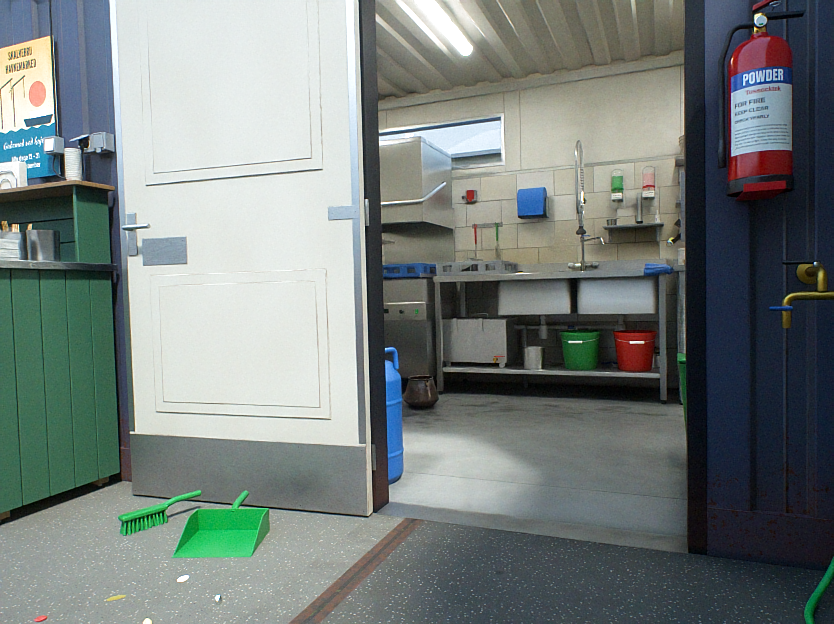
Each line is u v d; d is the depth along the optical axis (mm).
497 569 1679
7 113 2745
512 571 1665
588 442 3015
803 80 1606
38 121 2673
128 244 2317
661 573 1632
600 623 1398
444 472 2579
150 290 2299
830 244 1586
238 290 2183
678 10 3762
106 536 1983
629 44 4216
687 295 1717
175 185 2248
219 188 2192
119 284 2542
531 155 4842
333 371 2092
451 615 1448
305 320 2109
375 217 2140
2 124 2761
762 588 1539
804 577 1591
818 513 1625
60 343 2289
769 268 1657
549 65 4589
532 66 4647
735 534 1698
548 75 4758
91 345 2413
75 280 2349
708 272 1698
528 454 2825
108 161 2556
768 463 1680
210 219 2210
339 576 1661
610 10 3737
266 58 2106
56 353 2274
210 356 2231
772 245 1651
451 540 1880
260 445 2190
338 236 2063
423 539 1893
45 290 2236
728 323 1685
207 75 2179
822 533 1619
